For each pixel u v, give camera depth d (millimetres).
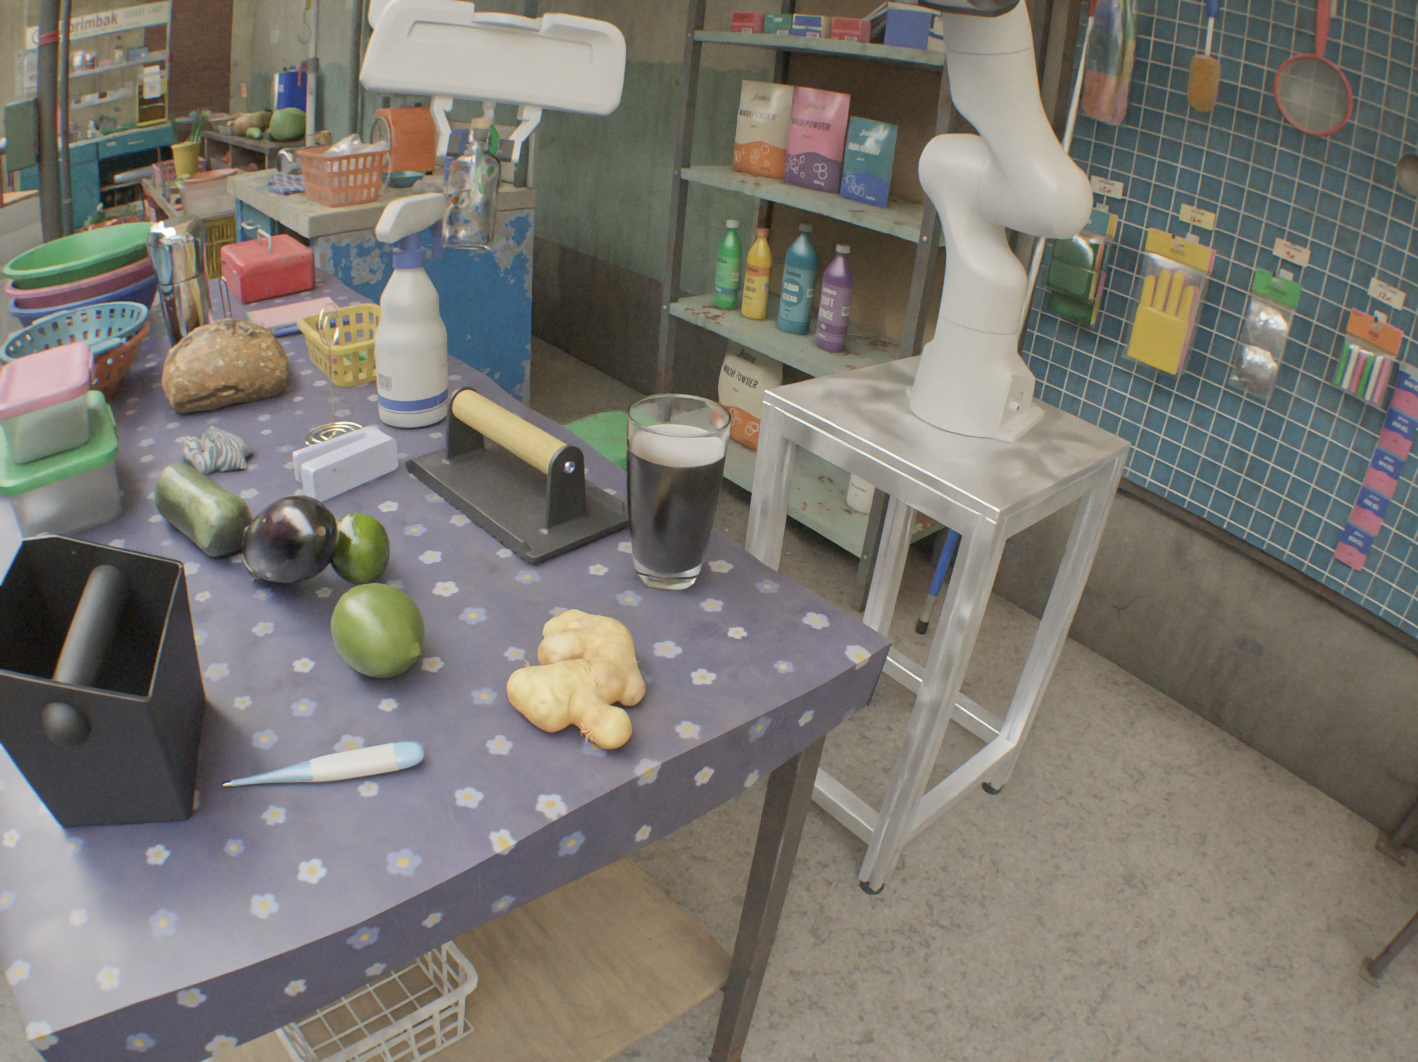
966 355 1098
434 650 594
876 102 1950
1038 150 924
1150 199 1498
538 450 717
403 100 2178
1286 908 1260
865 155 1764
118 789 389
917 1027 1099
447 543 715
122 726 368
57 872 361
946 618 1056
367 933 403
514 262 2181
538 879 490
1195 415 1567
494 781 496
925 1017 1115
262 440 848
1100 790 1551
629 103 2655
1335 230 1218
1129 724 1728
